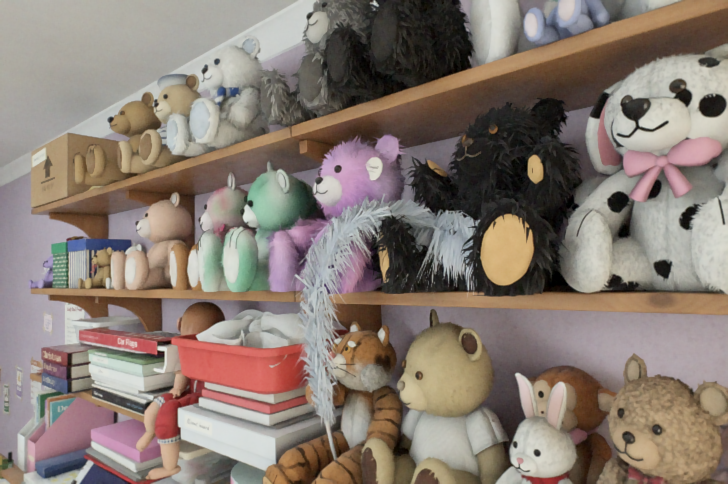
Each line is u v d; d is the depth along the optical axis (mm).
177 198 1257
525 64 575
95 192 1382
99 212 1753
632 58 560
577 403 635
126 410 1222
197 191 1373
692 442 460
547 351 768
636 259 501
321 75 735
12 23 1178
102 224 1826
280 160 1020
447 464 605
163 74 1509
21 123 1938
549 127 619
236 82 1014
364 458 691
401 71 636
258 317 919
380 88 695
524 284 491
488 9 606
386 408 761
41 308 2308
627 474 527
